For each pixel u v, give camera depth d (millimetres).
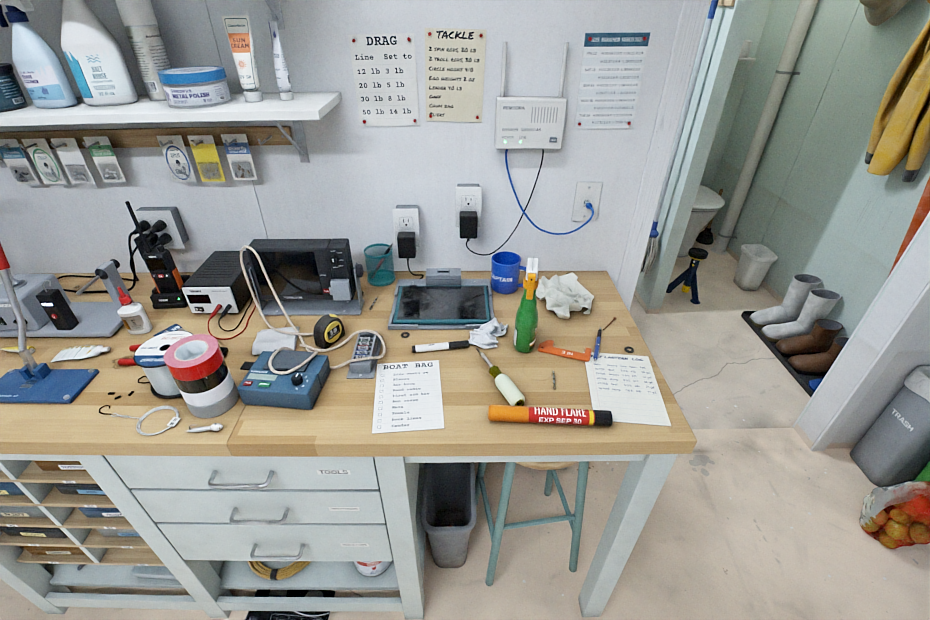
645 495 986
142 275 1340
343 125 1116
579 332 1117
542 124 1084
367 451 852
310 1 961
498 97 1060
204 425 872
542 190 1220
